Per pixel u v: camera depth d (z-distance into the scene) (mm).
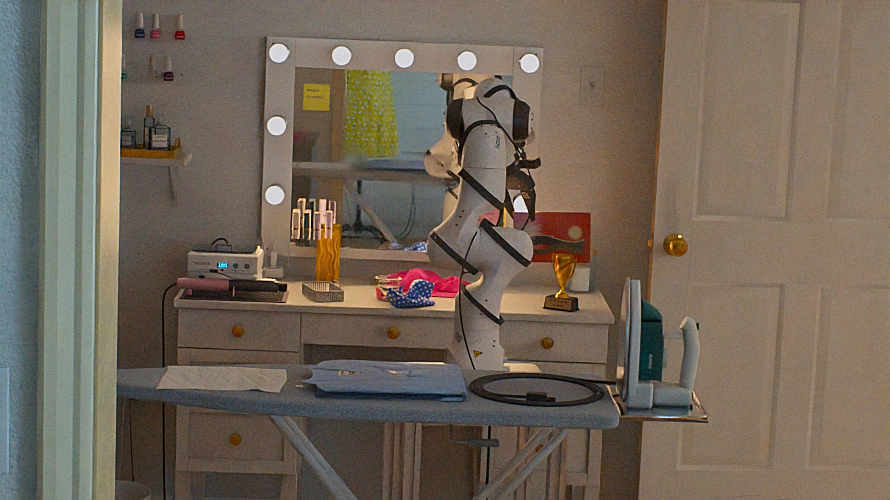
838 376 5570
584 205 5579
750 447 5564
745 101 5394
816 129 5437
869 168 5482
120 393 3640
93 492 1985
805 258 5494
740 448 5560
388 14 5486
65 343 1949
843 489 5627
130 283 5600
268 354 5171
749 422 5551
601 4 5488
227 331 5160
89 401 1962
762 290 5498
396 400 3589
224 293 5231
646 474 5526
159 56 5497
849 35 5410
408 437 4418
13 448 1978
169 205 5565
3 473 1977
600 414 3548
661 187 5394
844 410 5590
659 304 5449
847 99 5438
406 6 5483
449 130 4646
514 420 3541
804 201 5466
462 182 4570
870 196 5496
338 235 5481
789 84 5410
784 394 5551
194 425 5208
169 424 5668
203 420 5206
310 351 5589
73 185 1926
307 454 3691
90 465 1974
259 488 5702
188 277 5318
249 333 5161
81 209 1929
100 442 1994
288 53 5461
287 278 5534
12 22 1909
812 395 5570
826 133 5443
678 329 5470
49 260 1932
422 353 5643
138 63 5500
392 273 5604
